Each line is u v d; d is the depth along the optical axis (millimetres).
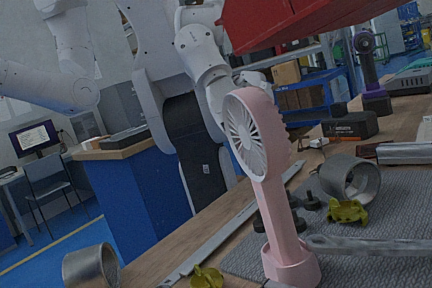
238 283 376
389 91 1010
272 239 340
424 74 916
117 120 3887
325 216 453
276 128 275
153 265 469
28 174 3042
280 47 5541
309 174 623
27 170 3033
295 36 294
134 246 1943
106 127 4141
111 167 1757
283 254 331
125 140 1629
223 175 835
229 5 248
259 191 325
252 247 432
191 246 490
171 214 1776
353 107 1042
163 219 1737
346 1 215
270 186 313
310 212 476
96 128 3971
